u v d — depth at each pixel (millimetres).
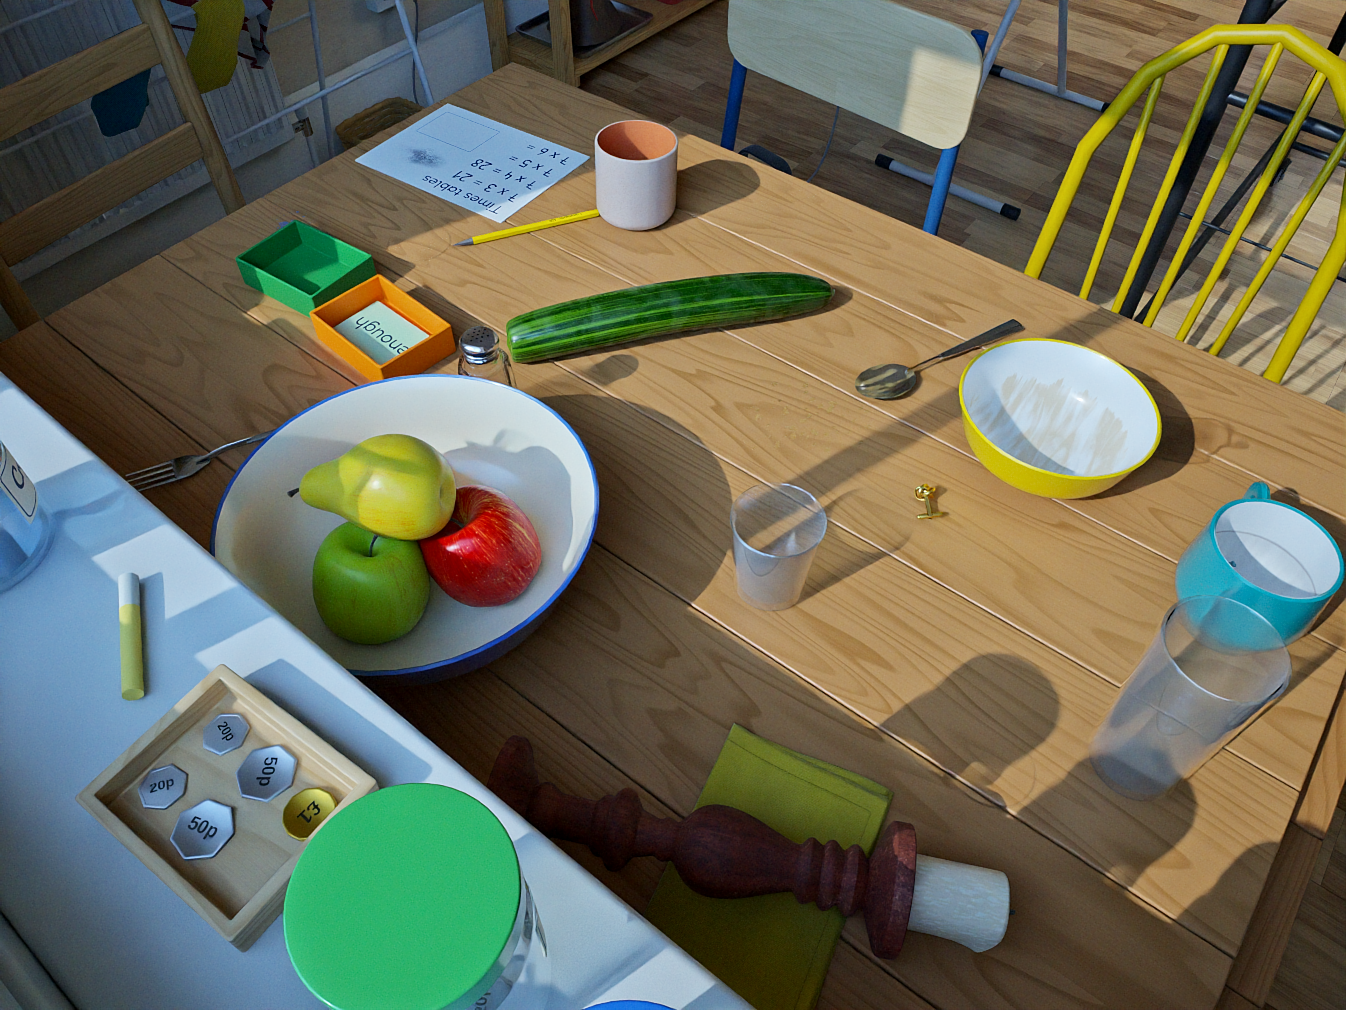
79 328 877
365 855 300
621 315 825
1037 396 794
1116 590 696
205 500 746
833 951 536
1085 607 686
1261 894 589
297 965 279
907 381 827
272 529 673
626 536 726
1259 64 2804
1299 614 596
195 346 860
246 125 2102
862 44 1263
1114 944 540
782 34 1340
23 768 426
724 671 653
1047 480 692
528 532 650
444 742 619
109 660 462
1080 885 562
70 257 1999
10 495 467
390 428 725
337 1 2228
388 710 447
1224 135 2538
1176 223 2275
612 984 372
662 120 2556
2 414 568
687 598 690
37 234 1254
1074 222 2272
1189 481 762
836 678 650
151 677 456
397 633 632
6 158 1745
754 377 836
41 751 431
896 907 491
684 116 2569
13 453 548
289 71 2219
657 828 536
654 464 772
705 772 607
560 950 380
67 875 396
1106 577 703
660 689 644
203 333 872
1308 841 610
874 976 530
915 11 1188
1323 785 634
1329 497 752
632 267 933
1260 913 582
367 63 2364
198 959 376
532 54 2590
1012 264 2165
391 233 969
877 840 578
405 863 299
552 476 705
